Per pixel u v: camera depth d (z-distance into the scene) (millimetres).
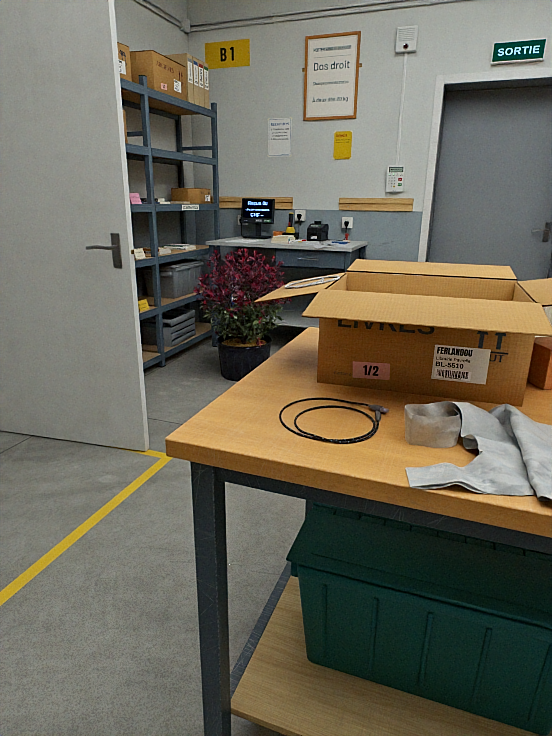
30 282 2357
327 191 4172
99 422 2511
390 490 681
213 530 855
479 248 4125
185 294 4049
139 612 1536
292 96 4047
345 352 1007
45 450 2510
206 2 4067
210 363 3865
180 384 3421
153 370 3693
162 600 1583
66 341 2409
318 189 4193
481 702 1012
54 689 1293
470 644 964
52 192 2184
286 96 4063
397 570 1001
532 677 944
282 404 932
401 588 962
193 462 826
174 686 1304
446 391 969
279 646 1187
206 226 4657
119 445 2524
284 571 1426
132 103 3593
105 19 1904
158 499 2113
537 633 892
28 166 2175
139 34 3624
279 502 2102
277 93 4081
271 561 1759
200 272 4205
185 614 1530
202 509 850
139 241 3920
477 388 949
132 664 1364
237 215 4516
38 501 2089
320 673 1120
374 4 3656
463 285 1178
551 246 3938
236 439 794
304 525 1139
